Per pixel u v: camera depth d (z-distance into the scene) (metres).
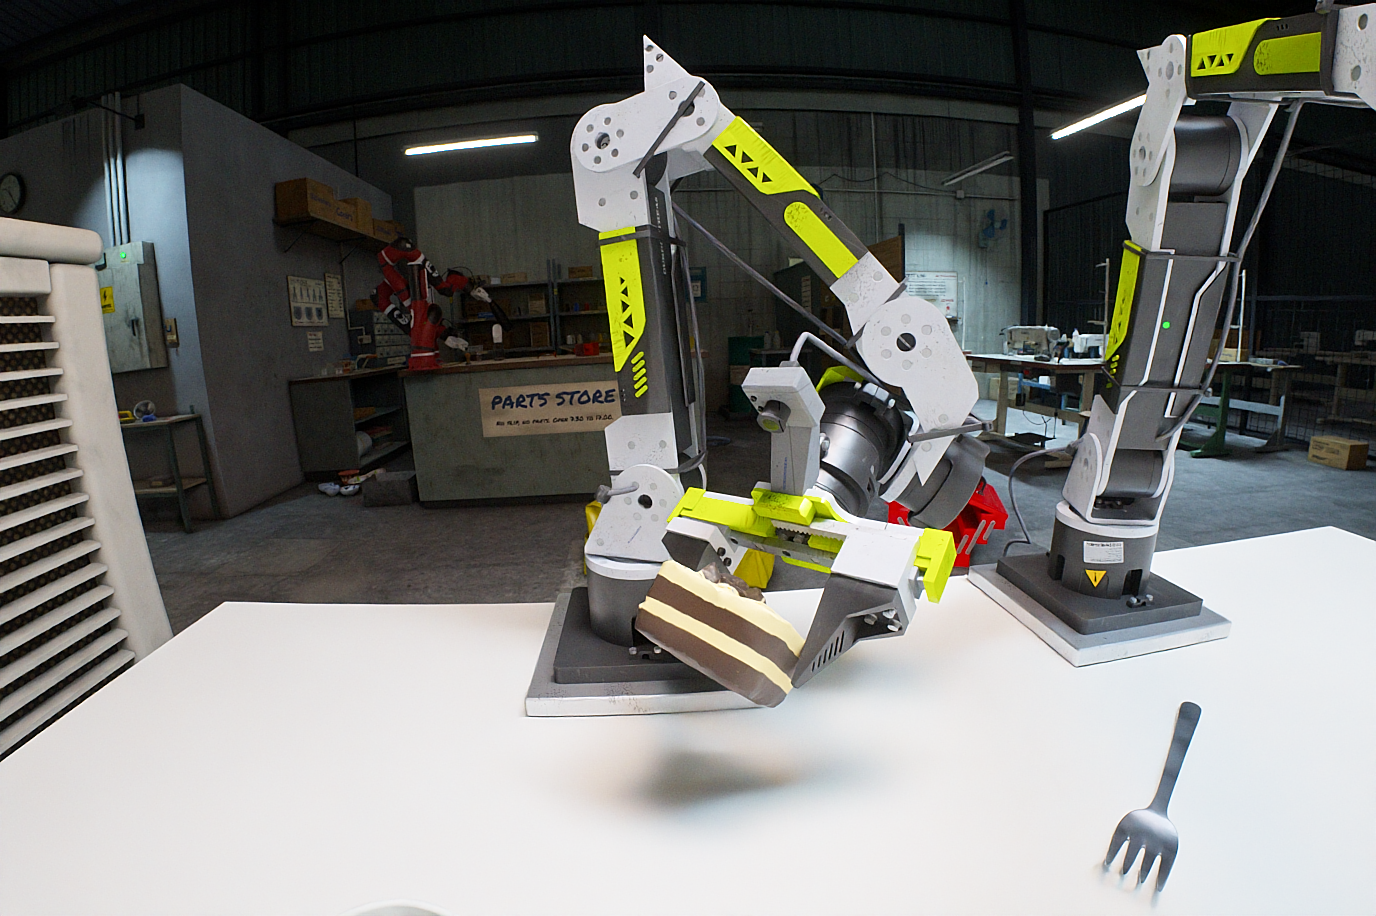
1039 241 6.723
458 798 0.321
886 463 0.382
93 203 2.984
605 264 0.389
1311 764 0.245
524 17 6.043
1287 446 3.606
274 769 0.337
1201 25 5.983
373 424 5.450
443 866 0.270
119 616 0.737
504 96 6.162
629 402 0.407
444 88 6.137
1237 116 0.272
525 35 6.094
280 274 4.135
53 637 0.633
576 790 0.328
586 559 0.453
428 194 6.490
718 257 6.738
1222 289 0.314
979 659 0.428
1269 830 0.214
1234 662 0.359
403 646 0.505
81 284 0.673
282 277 4.164
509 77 6.112
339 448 4.375
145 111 2.875
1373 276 6.801
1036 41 6.120
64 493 0.677
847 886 0.247
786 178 0.330
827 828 0.285
